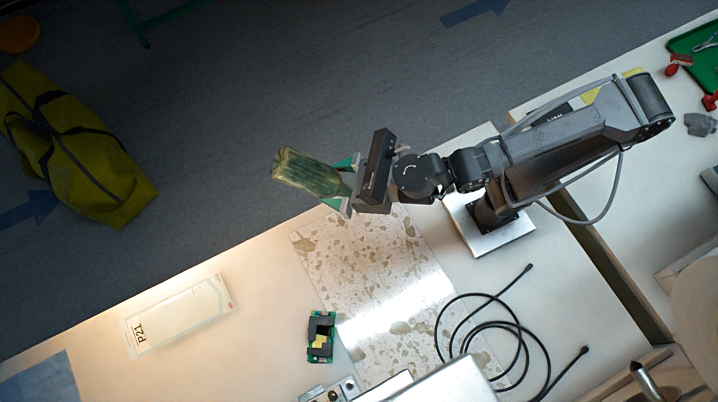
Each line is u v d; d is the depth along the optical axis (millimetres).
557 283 977
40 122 1716
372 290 973
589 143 765
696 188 1050
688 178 1059
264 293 975
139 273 1908
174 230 1972
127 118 2168
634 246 1004
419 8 2382
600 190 1050
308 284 981
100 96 2213
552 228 1020
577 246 1005
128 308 966
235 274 990
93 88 2230
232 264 997
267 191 2031
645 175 1063
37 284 1894
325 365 924
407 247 1005
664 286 962
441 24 2345
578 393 900
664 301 961
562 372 910
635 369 494
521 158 699
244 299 971
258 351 934
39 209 2010
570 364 913
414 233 1016
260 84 2227
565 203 1081
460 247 1006
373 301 965
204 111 2177
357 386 905
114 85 2234
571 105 1130
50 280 1900
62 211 2007
